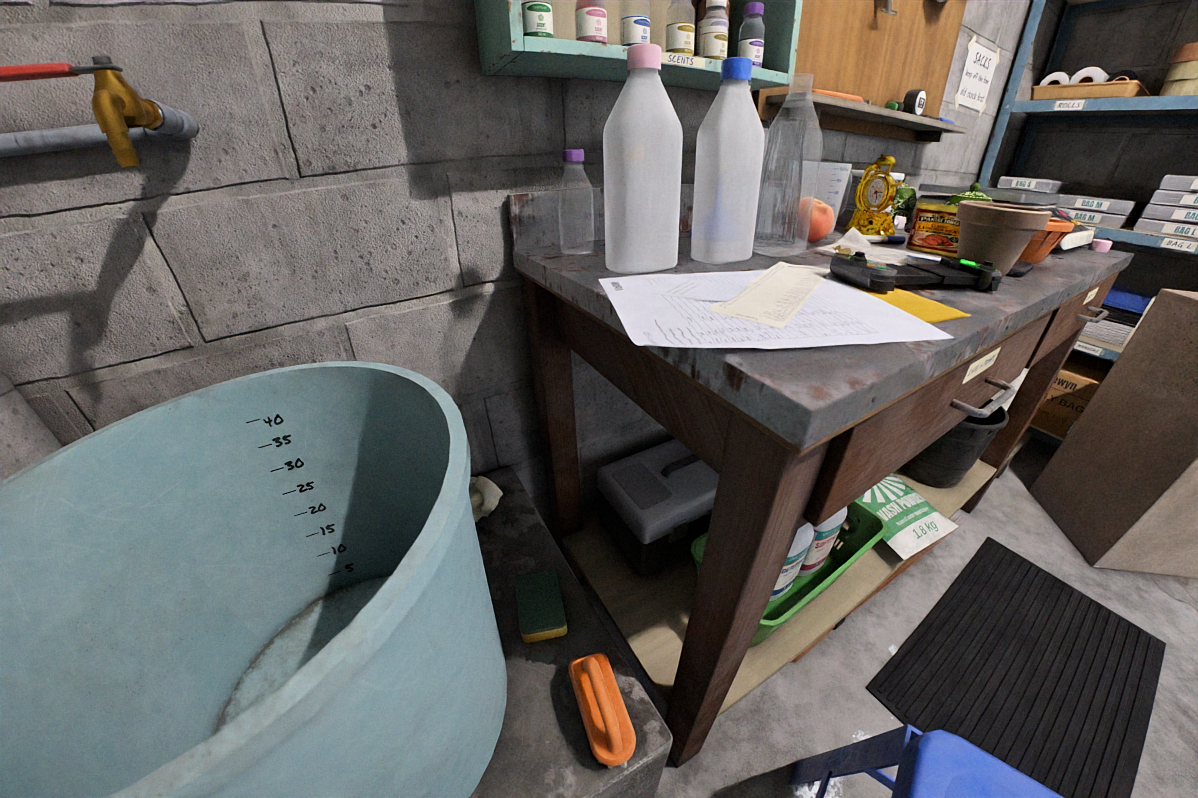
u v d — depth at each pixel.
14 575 0.263
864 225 0.794
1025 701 0.720
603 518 0.978
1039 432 1.371
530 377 0.814
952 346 0.319
